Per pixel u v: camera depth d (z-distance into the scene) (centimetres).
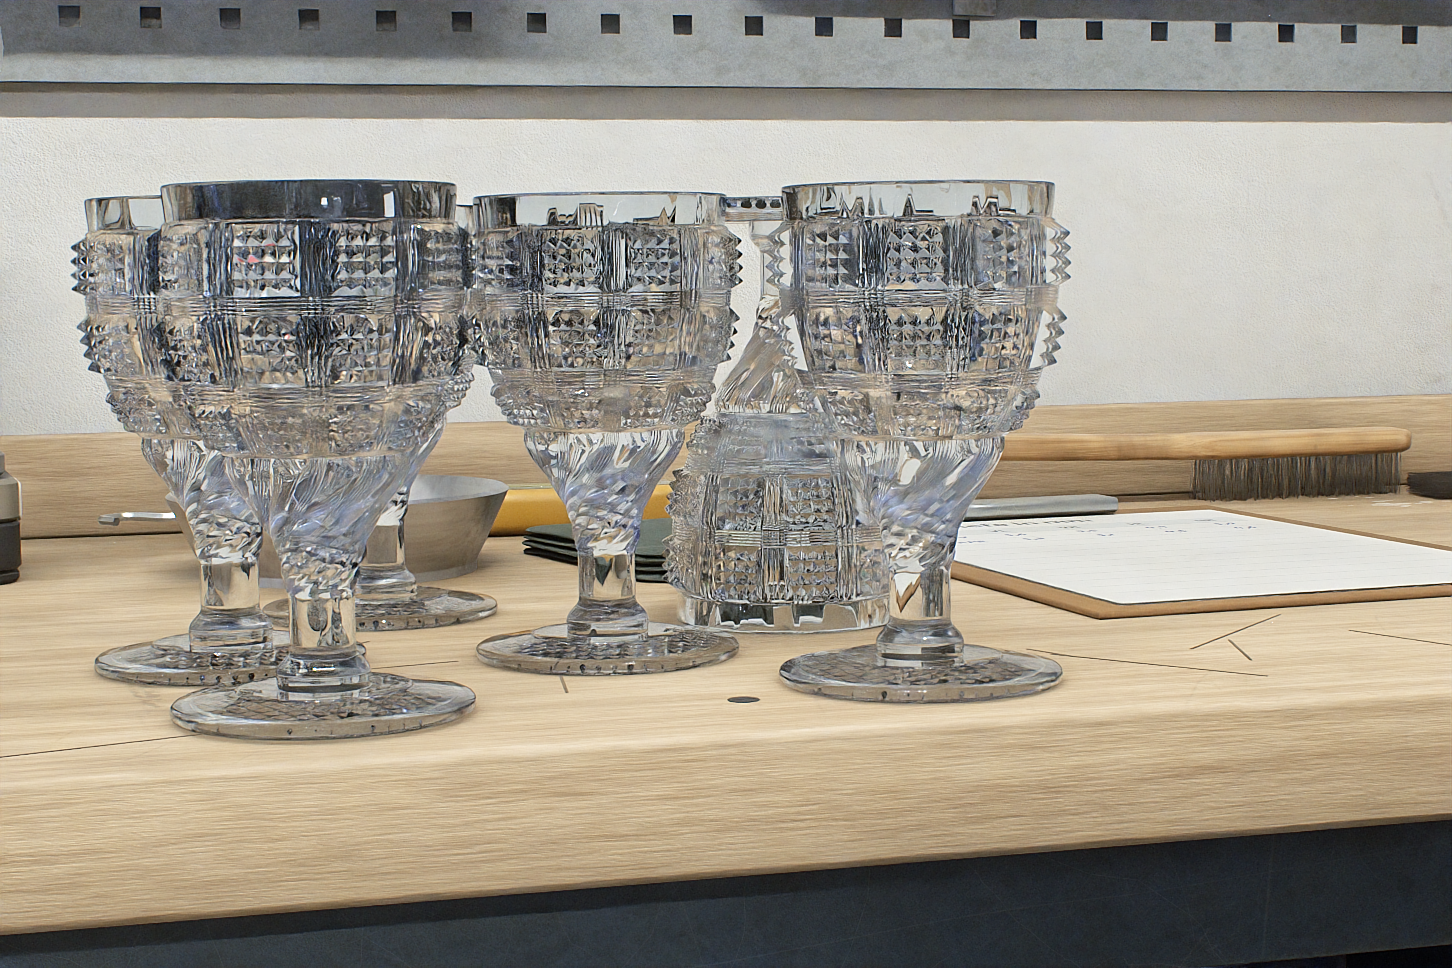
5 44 115.6
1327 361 136.7
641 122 125.3
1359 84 134.2
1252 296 135.2
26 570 104.4
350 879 63.1
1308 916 74.8
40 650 81.9
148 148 119.0
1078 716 68.2
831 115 128.0
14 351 118.2
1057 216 131.8
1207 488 128.2
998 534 110.0
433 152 122.7
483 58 121.5
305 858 62.7
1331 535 107.9
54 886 61.1
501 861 64.1
